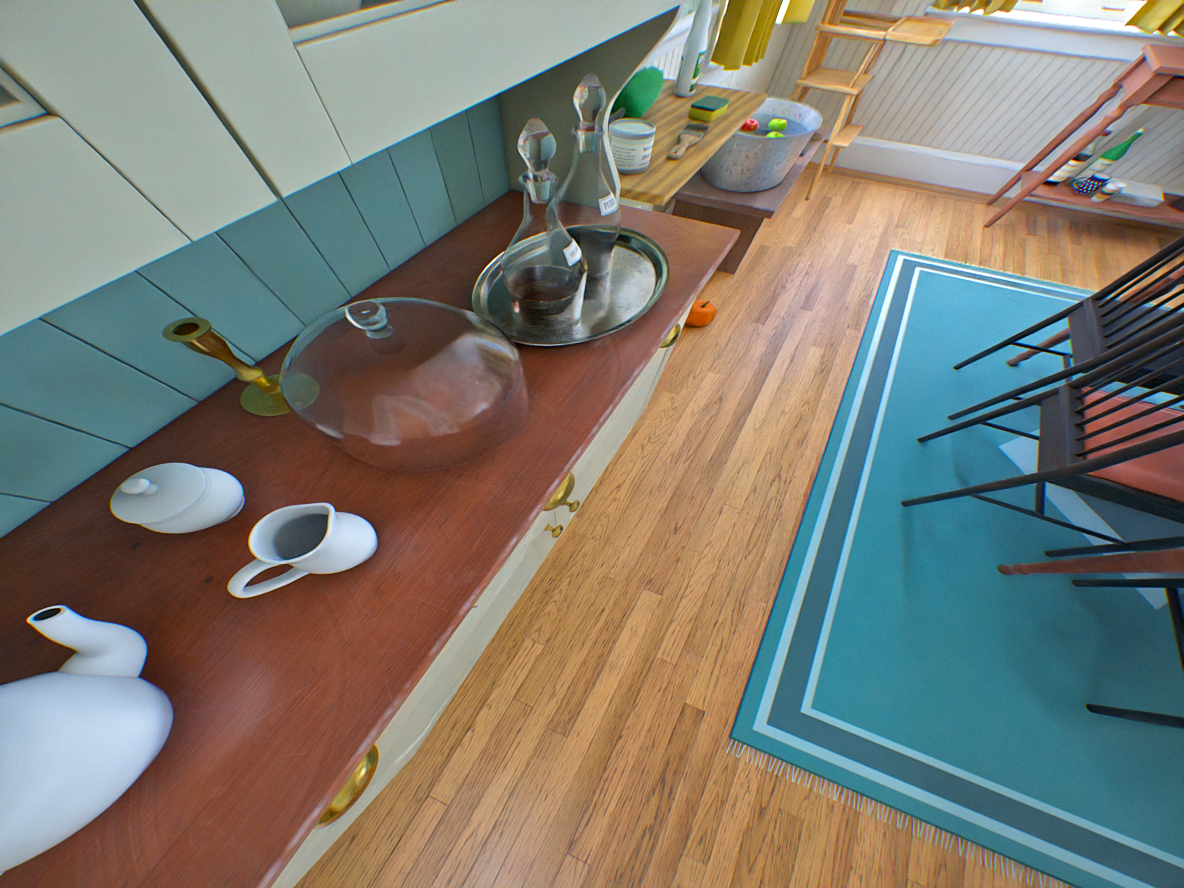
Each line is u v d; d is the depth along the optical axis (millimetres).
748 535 1277
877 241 2204
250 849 289
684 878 860
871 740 993
